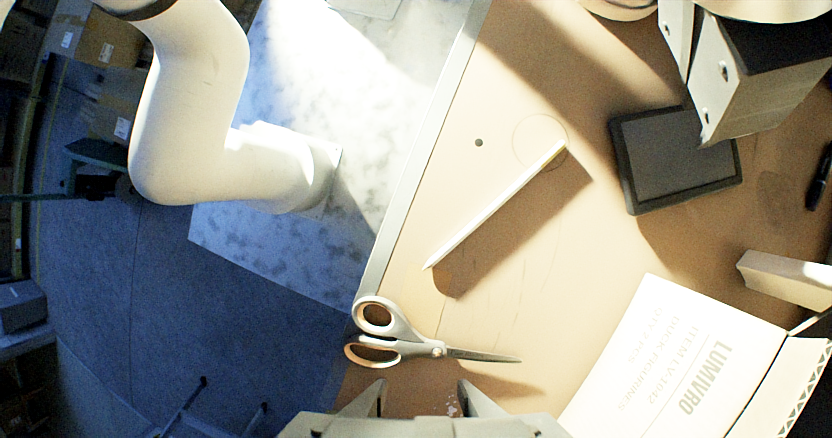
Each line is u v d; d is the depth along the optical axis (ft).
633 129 0.857
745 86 0.242
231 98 0.698
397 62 1.399
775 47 0.195
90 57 2.830
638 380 0.743
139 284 4.596
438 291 1.011
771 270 0.723
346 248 1.516
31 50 3.703
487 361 0.995
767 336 0.419
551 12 0.878
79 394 5.402
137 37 3.419
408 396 1.065
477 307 1.005
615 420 0.745
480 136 0.948
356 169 1.471
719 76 0.292
